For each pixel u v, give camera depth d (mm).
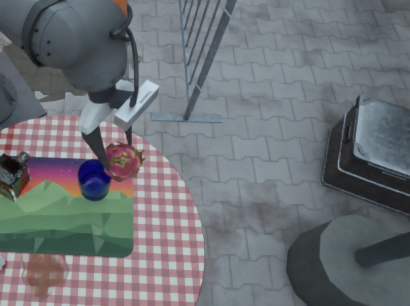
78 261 925
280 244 1971
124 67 574
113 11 485
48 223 971
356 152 1826
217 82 2478
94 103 625
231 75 2505
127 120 564
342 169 1957
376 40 2638
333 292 1616
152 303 877
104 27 487
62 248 940
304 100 2400
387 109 1946
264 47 2614
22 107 1320
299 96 2415
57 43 471
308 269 1726
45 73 2544
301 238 1913
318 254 1657
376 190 1968
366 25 2710
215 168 2184
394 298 1555
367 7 2798
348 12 2775
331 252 1649
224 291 1867
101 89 573
